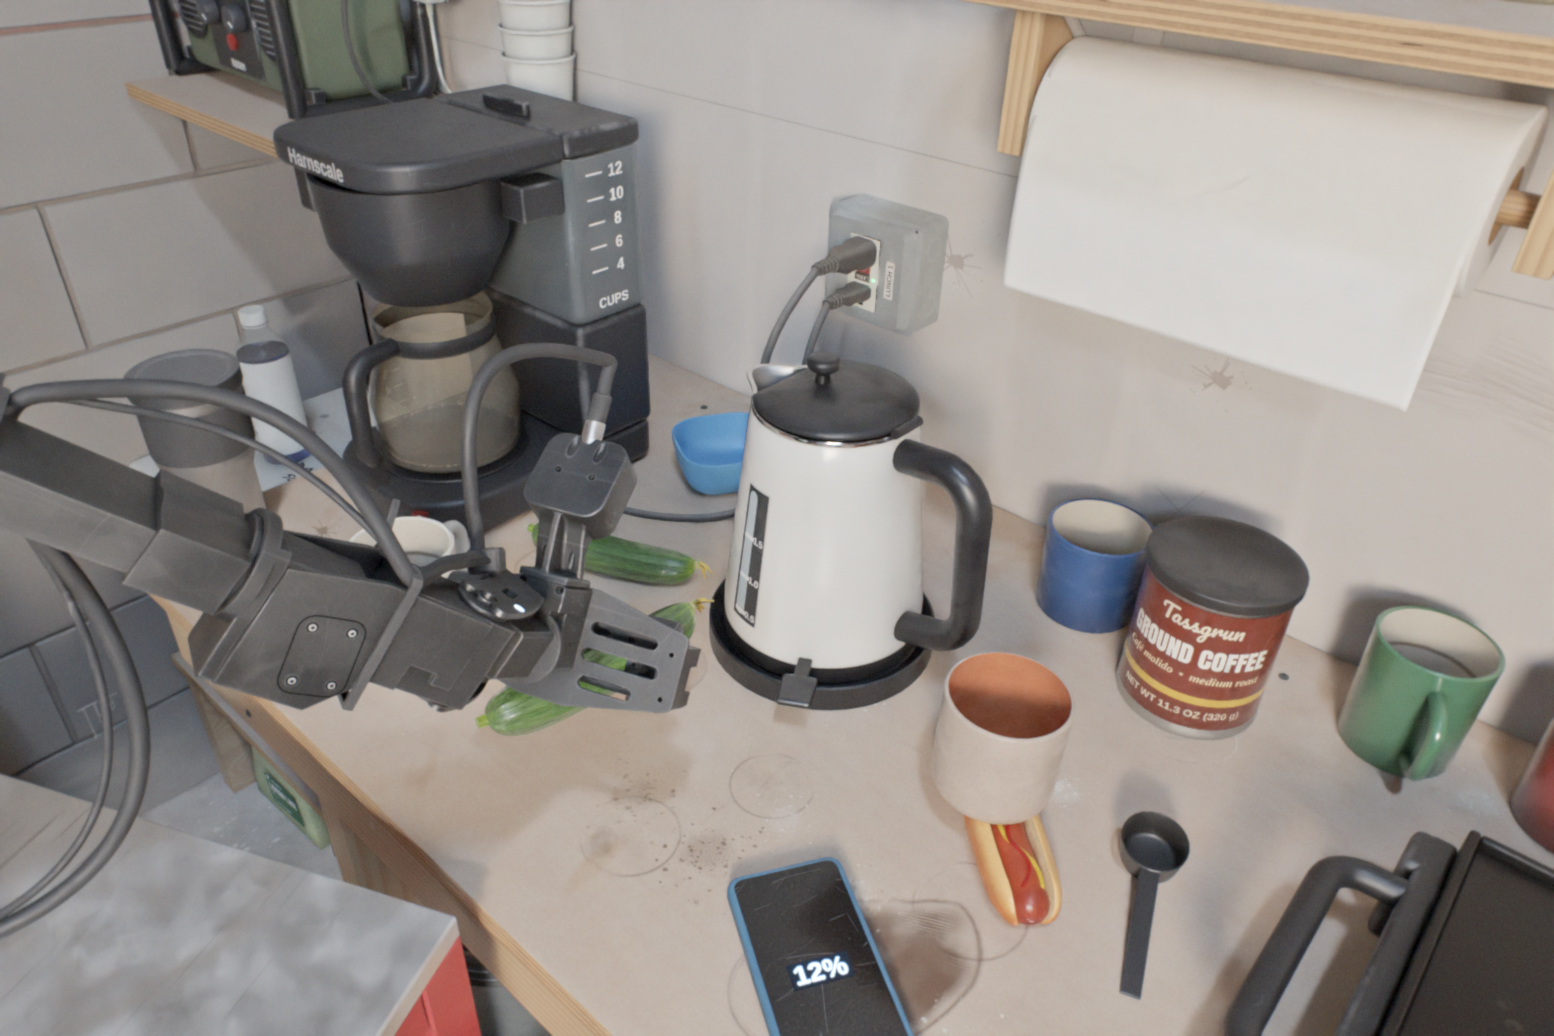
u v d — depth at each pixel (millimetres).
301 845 1793
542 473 571
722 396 1218
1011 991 613
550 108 939
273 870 622
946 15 877
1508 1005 537
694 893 663
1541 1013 534
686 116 1117
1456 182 539
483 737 767
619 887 665
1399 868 621
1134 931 637
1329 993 618
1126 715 804
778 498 742
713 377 1253
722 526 999
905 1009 602
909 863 686
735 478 1018
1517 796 729
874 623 782
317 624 434
